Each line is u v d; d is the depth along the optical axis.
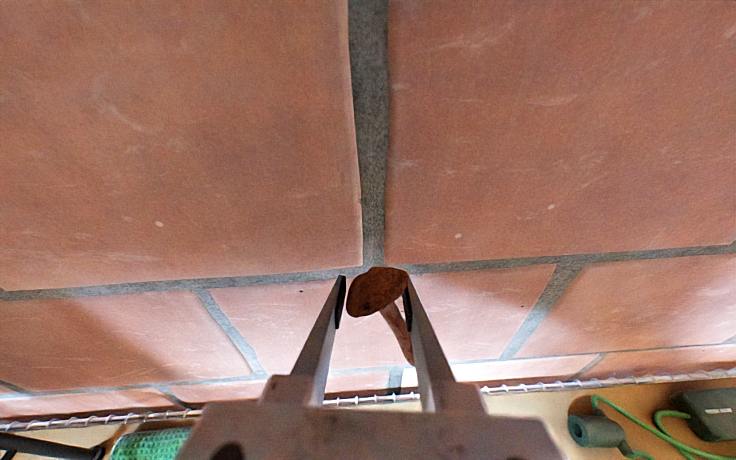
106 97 0.125
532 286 0.247
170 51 0.115
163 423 0.361
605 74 0.129
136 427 0.359
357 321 0.271
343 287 0.144
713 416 0.322
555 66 0.126
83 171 0.148
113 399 0.370
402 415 0.060
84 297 0.225
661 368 0.414
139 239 0.183
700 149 0.159
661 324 0.311
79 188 0.155
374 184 0.166
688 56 0.126
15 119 0.129
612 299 0.268
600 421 0.321
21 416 0.395
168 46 0.113
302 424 0.058
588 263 0.231
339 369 0.349
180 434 0.339
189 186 0.158
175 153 0.144
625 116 0.144
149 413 0.378
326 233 0.189
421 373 0.100
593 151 0.156
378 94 0.131
